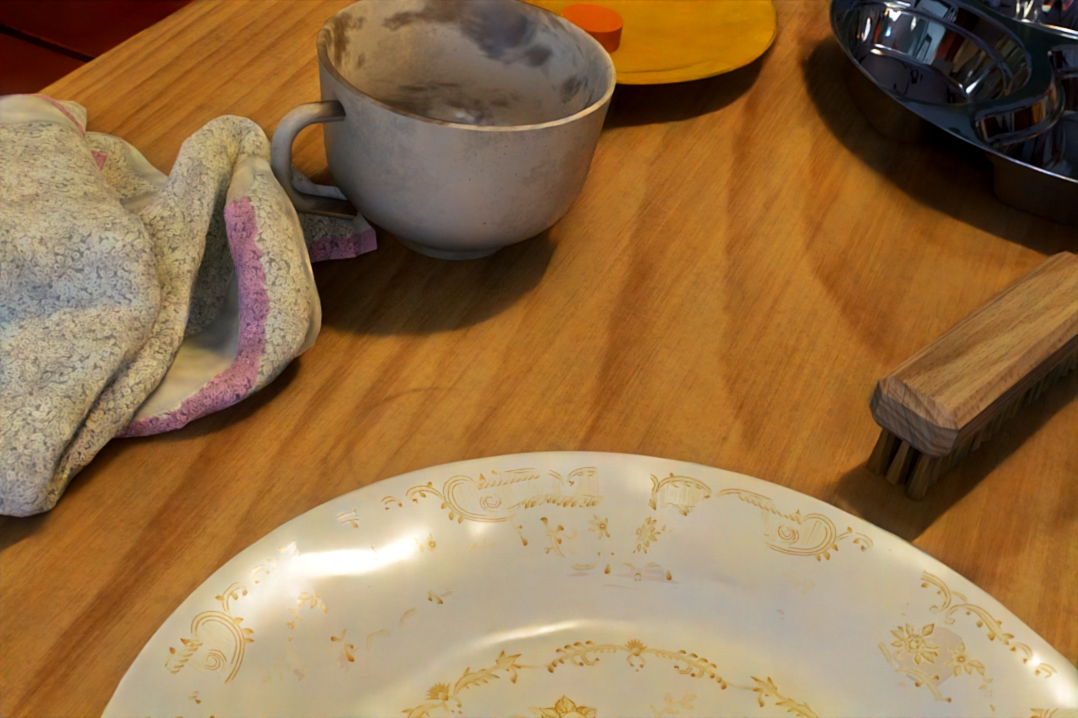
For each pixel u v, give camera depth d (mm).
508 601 396
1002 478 488
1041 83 666
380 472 448
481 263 545
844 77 717
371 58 556
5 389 409
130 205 528
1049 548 463
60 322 427
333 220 537
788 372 518
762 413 498
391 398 477
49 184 460
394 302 519
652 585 407
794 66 719
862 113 681
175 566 407
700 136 648
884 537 417
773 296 555
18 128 496
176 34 656
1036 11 793
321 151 593
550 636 395
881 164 651
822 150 654
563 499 417
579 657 391
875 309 558
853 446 490
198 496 429
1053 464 498
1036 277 516
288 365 483
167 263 455
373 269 533
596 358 509
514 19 563
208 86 622
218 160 484
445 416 473
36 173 466
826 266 577
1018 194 625
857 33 737
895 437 478
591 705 378
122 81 616
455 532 402
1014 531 467
